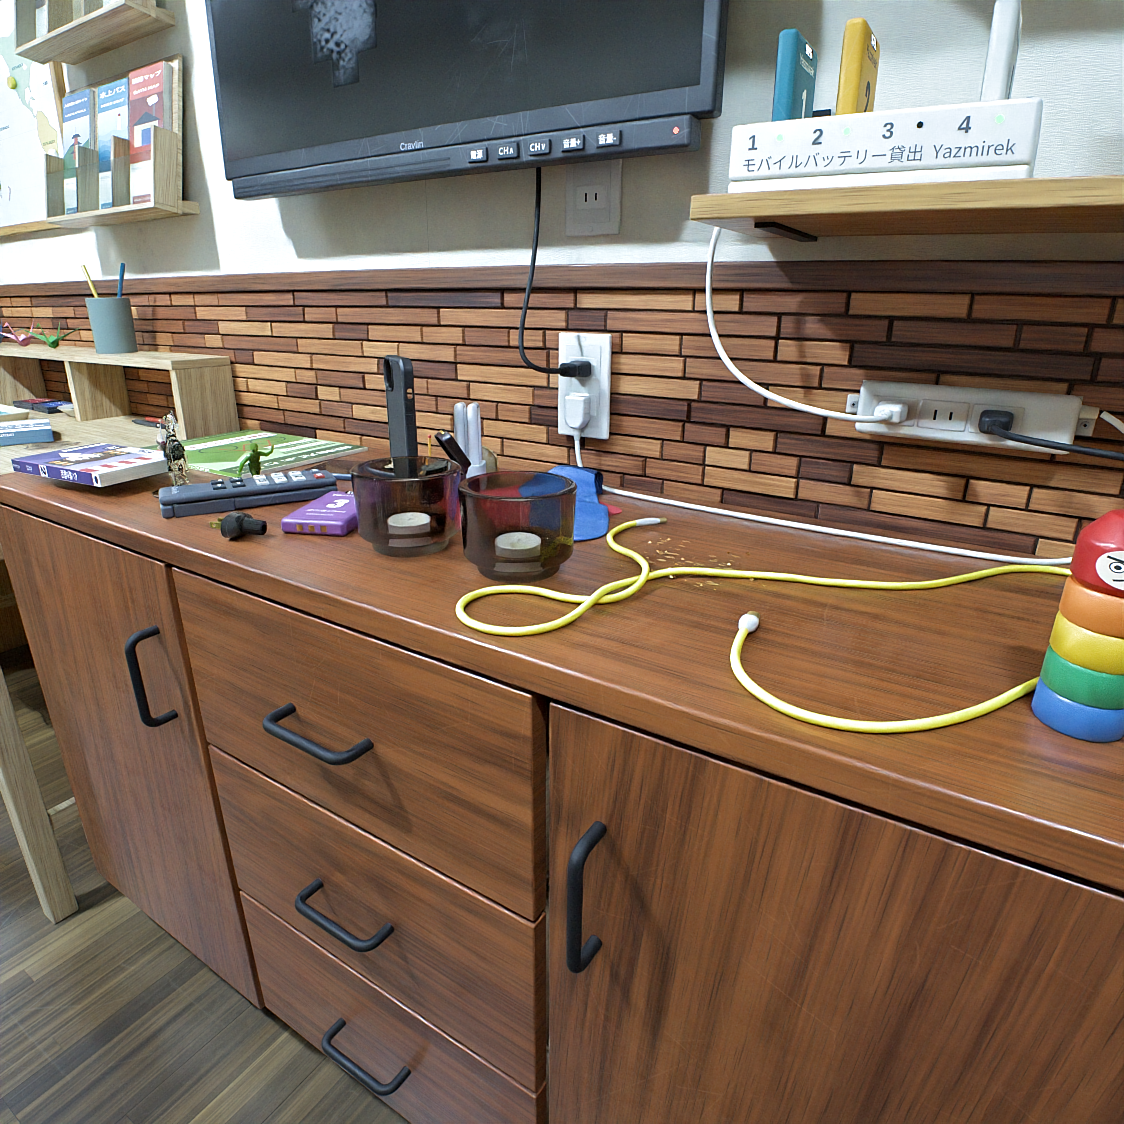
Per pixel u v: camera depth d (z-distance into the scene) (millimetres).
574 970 452
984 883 323
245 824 728
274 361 1122
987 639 465
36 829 1061
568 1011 524
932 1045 363
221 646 643
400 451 771
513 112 708
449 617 490
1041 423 575
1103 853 289
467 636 463
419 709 512
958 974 343
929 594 537
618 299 780
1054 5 520
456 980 596
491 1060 605
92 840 1040
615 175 739
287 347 1099
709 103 608
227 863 787
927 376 639
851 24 490
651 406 794
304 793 640
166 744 778
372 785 575
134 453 858
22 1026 947
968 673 421
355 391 1045
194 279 1164
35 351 1335
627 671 421
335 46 801
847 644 457
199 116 1065
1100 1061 316
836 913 371
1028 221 495
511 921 528
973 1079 355
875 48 519
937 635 470
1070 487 603
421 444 1007
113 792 923
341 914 672
